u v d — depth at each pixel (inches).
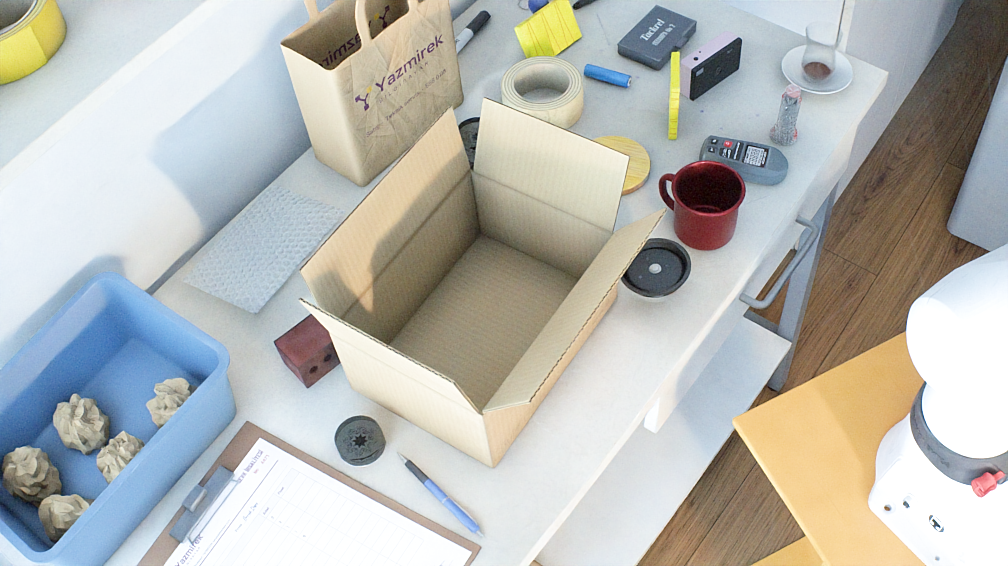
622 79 57.67
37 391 46.50
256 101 53.03
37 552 39.20
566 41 60.17
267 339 50.05
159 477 43.97
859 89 56.82
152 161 48.89
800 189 52.84
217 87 50.19
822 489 43.26
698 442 74.61
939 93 104.67
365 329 46.55
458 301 50.27
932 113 103.02
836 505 42.76
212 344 44.62
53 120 31.85
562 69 56.74
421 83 54.52
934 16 96.80
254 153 54.85
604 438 45.47
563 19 59.61
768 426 45.31
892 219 95.32
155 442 41.91
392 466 45.50
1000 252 31.97
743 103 56.79
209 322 50.94
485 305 50.00
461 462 45.36
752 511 79.62
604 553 70.23
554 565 70.02
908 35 89.80
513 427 44.82
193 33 47.13
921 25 93.04
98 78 32.84
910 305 89.50
